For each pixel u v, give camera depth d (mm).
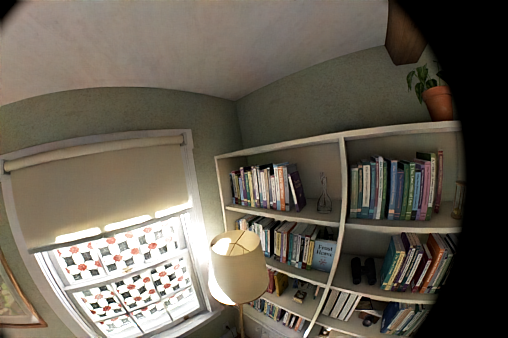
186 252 809
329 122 544
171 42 373
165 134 682
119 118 568
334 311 378
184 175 726
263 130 886
